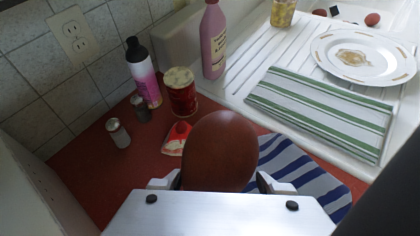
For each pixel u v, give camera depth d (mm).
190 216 106
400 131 499
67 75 487
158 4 604
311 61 681
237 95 619
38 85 449
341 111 539
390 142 484
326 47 694
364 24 1083
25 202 269
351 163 462
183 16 646
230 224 100
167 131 555
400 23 846
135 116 598
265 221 101
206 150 156
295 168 426
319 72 646
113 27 527
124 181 480
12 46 388
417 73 606
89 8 465
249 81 651
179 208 112
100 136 566
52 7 411
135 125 578
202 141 160
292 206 109
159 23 636
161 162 501
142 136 553
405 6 959
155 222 102
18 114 442
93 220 433
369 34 703
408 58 615
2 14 360
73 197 450
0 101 409
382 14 1124
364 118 518
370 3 1160
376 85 562
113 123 480
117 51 564
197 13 653
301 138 512
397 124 511
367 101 534
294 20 842
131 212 110
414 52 658
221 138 157
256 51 737
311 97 576
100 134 570
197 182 155
